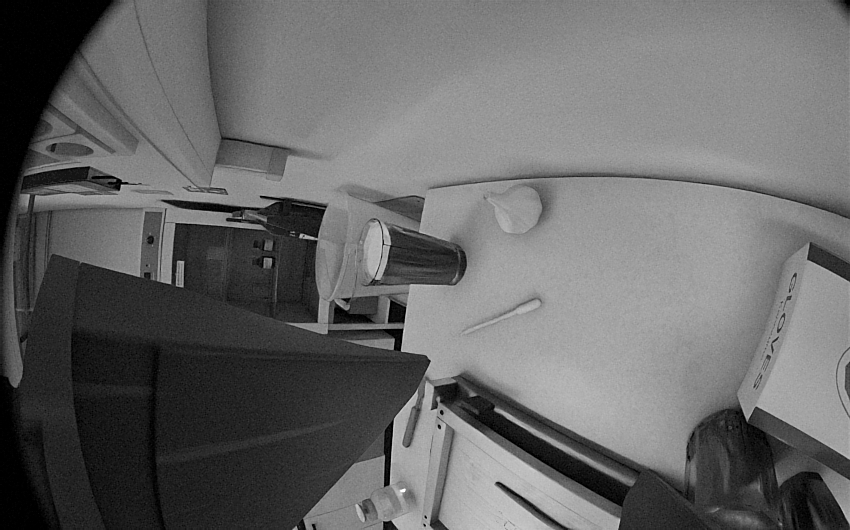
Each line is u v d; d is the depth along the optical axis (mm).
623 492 220
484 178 378
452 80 155
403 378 68
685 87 98
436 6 85
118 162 75
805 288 94
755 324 164
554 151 243
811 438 82
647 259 234
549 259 309
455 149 286
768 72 52
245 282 1531
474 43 113
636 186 236
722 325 185
